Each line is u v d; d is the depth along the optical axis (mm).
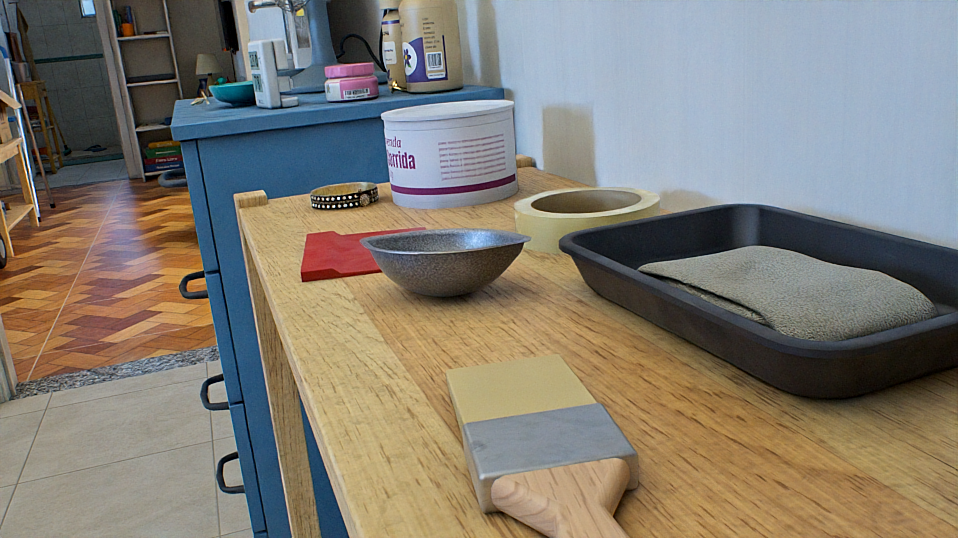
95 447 2091
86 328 3046
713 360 350
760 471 264
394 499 267
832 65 451
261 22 2059
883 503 241
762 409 304
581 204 607
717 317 319
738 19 519
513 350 381
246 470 1070
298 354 400
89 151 8976
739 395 317
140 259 4030
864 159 440
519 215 553
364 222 676
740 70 526
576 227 523
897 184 422
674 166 619
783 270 403
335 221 690
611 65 684
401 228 643
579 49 734
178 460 1986
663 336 381
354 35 1450
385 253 449
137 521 1738
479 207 694
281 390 843
